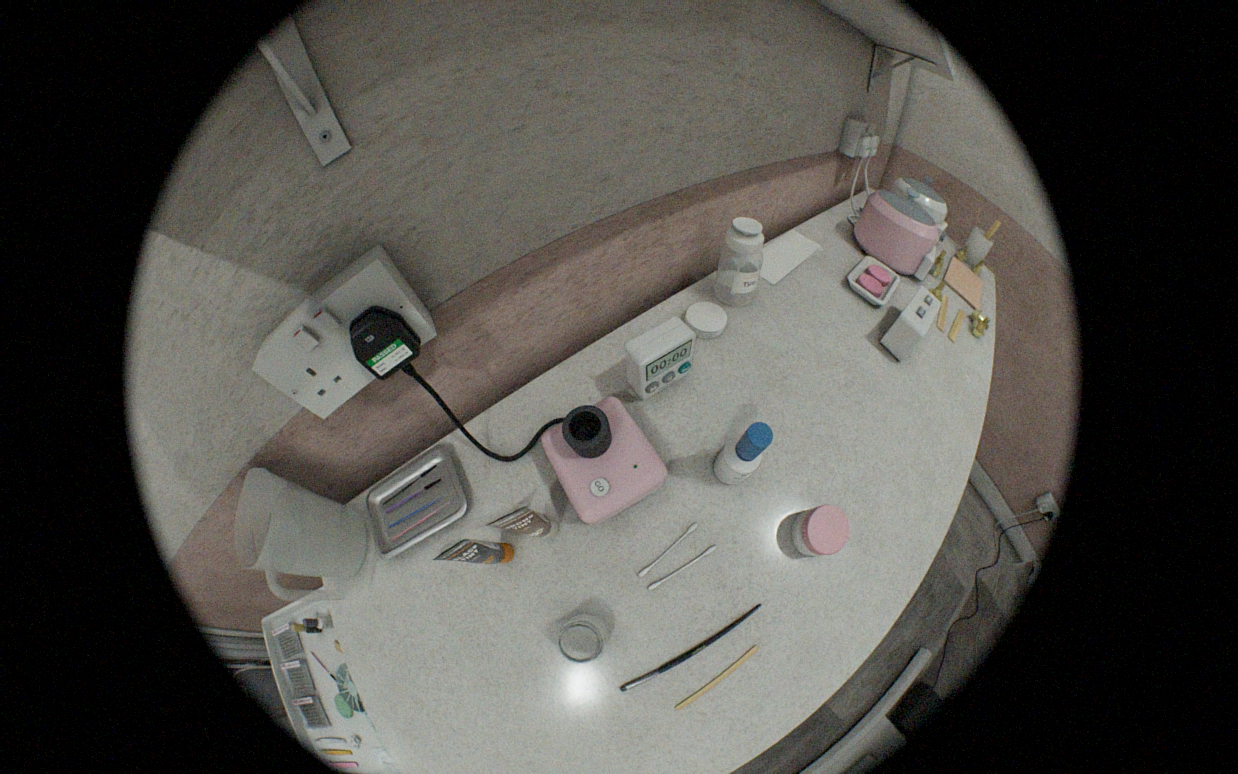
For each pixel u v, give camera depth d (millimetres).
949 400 249
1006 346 471
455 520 271
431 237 206
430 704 160
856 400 286
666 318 398
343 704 182
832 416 283
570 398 350
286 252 133
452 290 251
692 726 140
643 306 434
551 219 259
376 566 254
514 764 122
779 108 281
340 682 200
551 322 353
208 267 87
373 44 79
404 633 208
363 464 310
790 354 337
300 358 160
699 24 158
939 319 319
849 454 255
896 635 533
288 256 135
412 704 156
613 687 175
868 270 385
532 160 208
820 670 143
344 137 111
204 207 64
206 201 63
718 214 380
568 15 123
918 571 162
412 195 173
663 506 268
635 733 143
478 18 100
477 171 190
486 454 316
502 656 198
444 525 268
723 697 153
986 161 279
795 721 117
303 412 214
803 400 301
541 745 138
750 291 368
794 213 497
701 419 311
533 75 153
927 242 308
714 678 166
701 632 195
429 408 326
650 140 247
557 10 117
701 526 251
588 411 246
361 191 147
